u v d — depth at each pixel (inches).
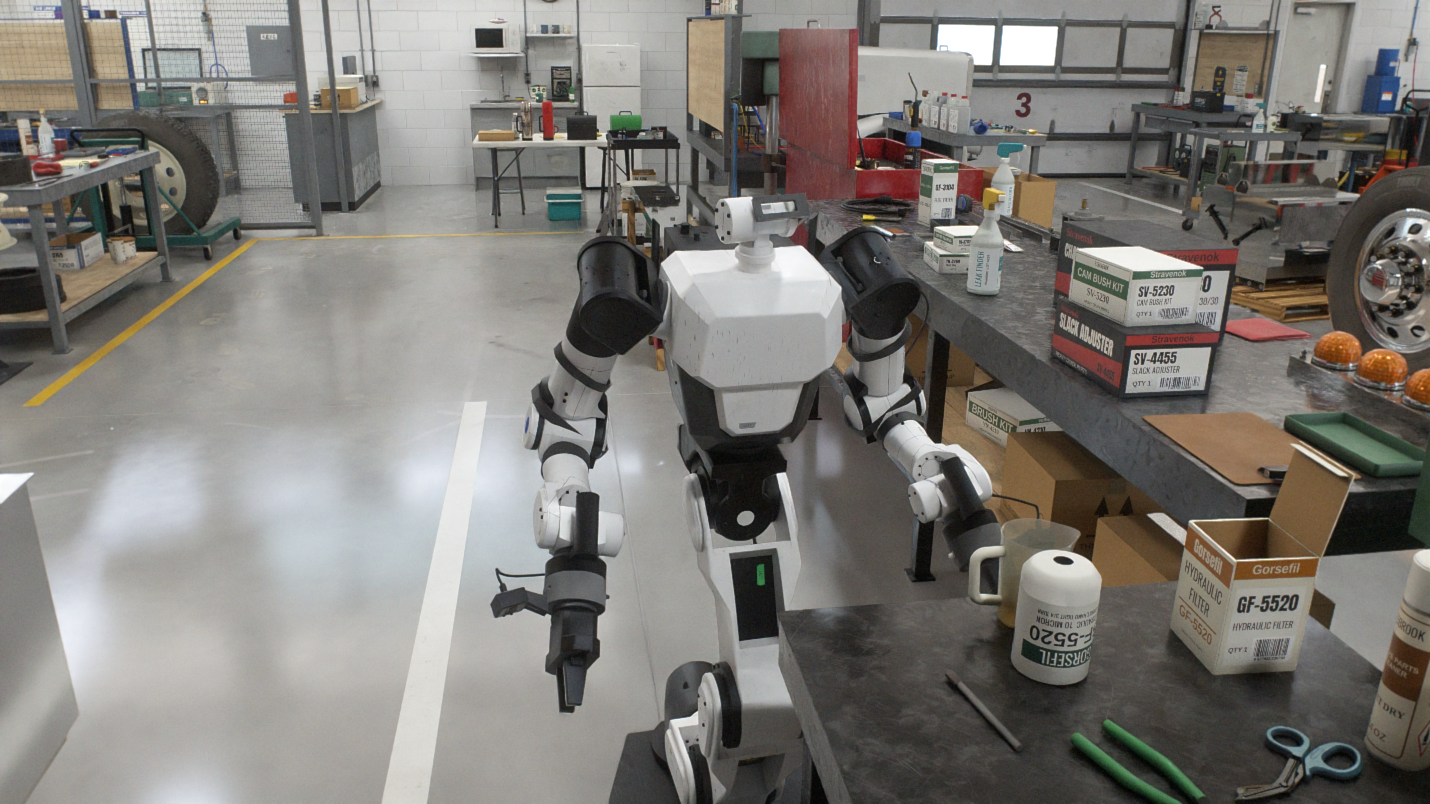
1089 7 475.28
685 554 138.17
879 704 48.30
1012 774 43.74
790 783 86.28
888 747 45.38
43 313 220.40
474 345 227.90
